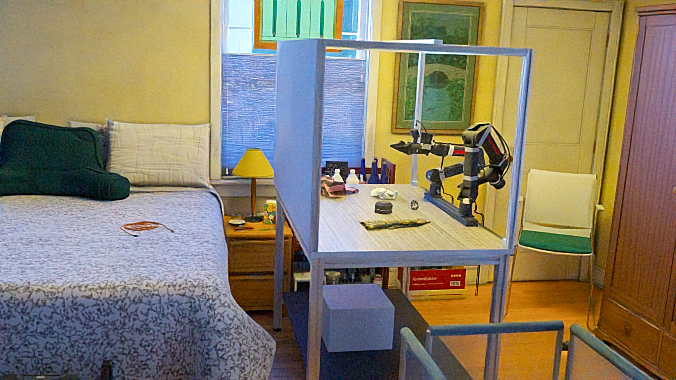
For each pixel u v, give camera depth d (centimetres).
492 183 325.3
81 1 409.2
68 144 377.7
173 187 407.9
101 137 417.3
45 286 237.9
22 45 407.8
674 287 342.3
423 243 277.8
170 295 243.7
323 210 327.9
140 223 323.3
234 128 445.8
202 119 438.5
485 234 296.4
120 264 262.4
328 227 296.5
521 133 266.0
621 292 386.1
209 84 434.7
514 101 479.4
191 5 422.4
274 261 416.7
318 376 272.1
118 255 274.7
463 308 452.6
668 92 347.7
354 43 246.2
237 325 247.0
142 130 408.2
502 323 243.2
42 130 377.9
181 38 425.3
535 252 508.6
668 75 347.7
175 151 406.8
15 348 234.0
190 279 250.5
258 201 457.5
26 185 371.8
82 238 295.3
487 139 313.2
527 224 472.7
